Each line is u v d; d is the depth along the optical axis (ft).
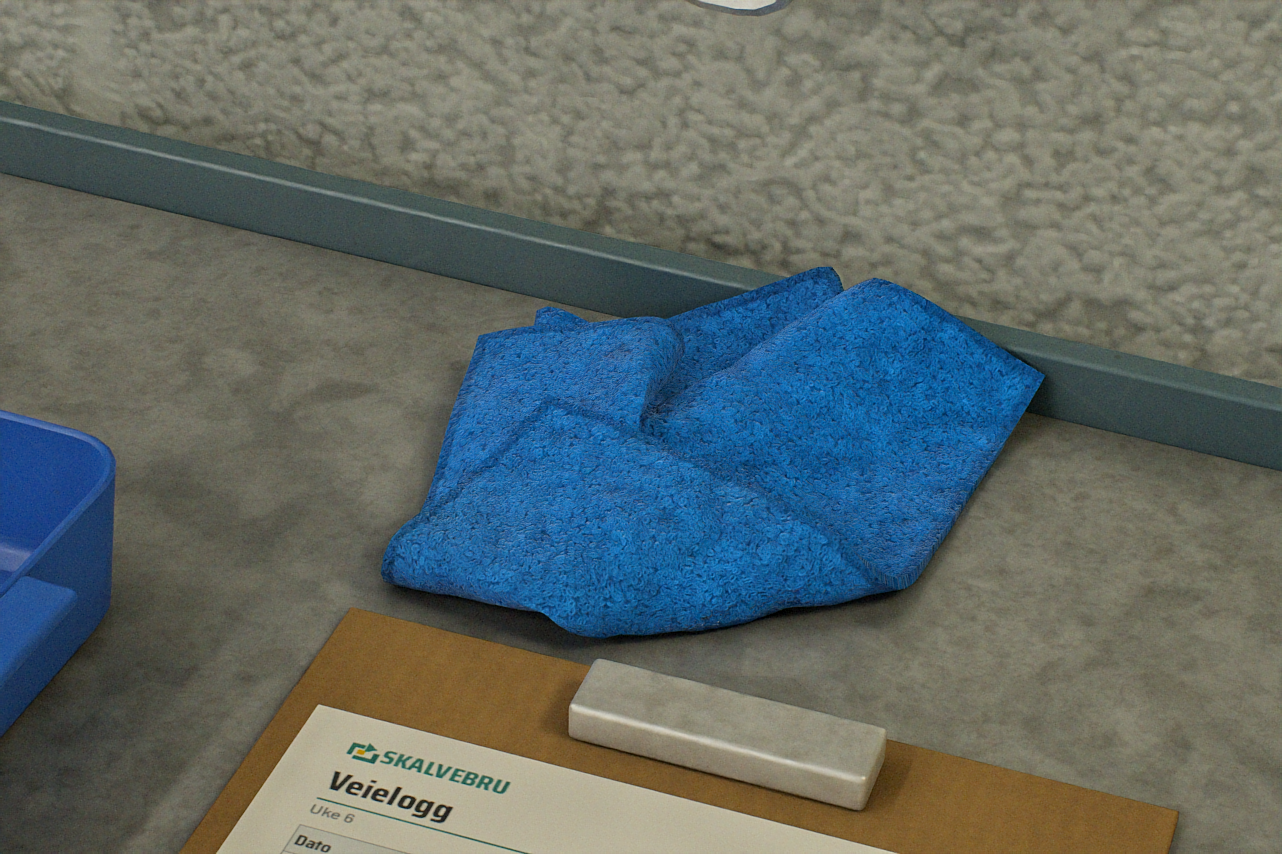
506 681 2.419
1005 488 2.694
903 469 2.694
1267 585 2.579
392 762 2.326
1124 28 2.890
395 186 3.355
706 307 2.864
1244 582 2.582
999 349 2.762
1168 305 3.048
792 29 3.036
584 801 2.293
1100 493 2.691
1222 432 2.733
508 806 2.286
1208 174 2.944
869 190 3.111
